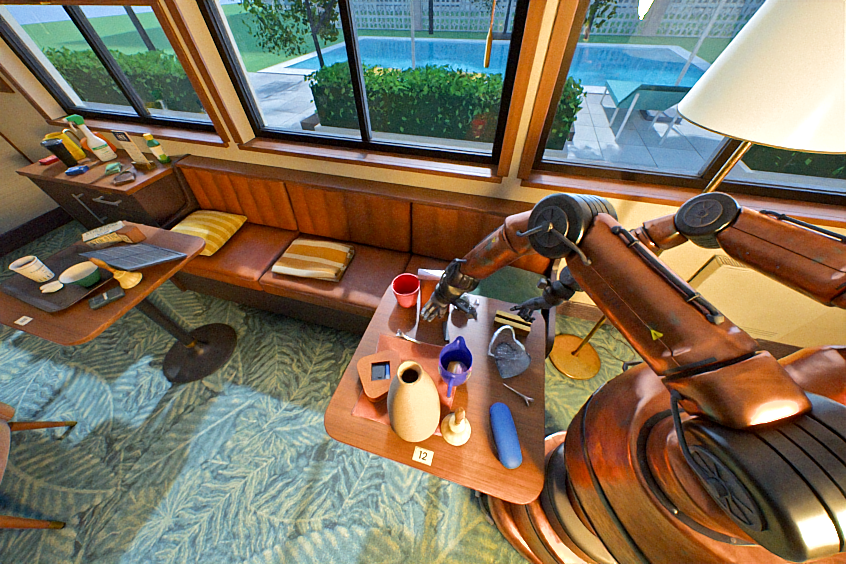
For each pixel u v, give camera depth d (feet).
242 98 5.151
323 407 5.038
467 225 4.741
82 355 5.789
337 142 5.249
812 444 0.736
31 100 6.211
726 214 1.732
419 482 4.279
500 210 4.502
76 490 4.260
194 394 5.221
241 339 6.003
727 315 4.843
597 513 1.756
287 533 3.904
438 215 4.799
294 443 4.655
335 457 4.513
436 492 4.194
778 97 1.955
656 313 0.999
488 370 2.939
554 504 2.560
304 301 5.230
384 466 4.423
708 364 0.880
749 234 1.640
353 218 5.326
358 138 5.153
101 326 3.375
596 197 1.327
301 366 5.572
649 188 4.169
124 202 5.678
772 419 0.788
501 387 2.817
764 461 0.748
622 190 4.141
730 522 0.958
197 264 5.497
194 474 4.380
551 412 4.938
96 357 5.755
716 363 0.872
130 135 6.056
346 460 4.484
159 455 4.560
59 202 6.465
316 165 5.364
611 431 1.583
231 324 6.265
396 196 4.825
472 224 4.709
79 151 6.162
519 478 2.309
